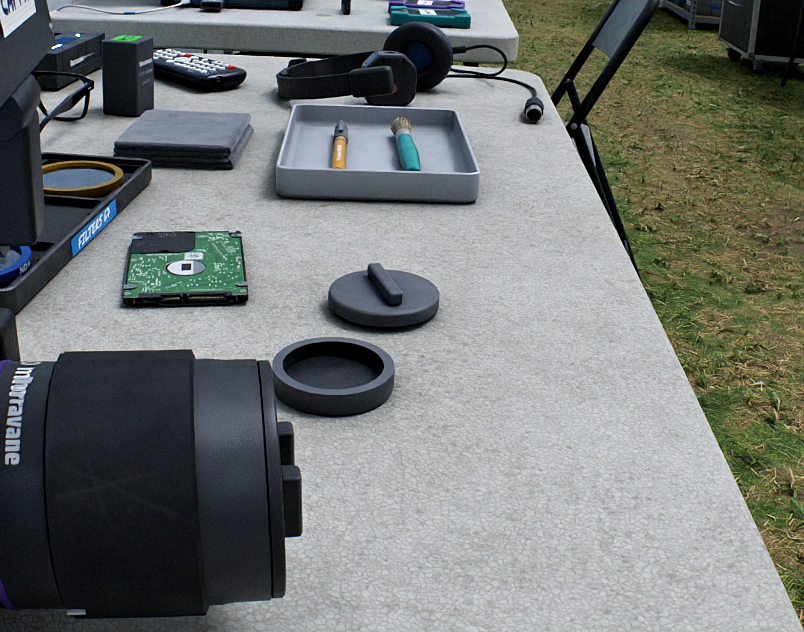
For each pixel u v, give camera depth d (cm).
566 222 70.8
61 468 23.2
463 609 32.0
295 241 63.8
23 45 21.3
